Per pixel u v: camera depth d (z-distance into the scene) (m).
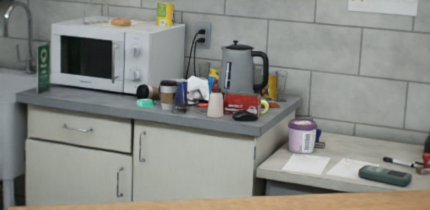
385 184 2.655
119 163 3.050
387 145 3.138
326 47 3.253
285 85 3.345
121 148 3.036
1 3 3.792
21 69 3.815
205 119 2.860
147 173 3.013
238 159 2.866
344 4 3.196
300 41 3.289
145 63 3.120
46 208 1.694
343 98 3.264
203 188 2.937
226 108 2.937
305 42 3.282
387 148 3.095
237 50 3.142
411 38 3.123
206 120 2.857
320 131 3.043
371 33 3.177
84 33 3.197
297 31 3.286
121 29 3.170
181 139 2.936
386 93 3.196
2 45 3.831
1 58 3.846
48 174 3.179
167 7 3.311
